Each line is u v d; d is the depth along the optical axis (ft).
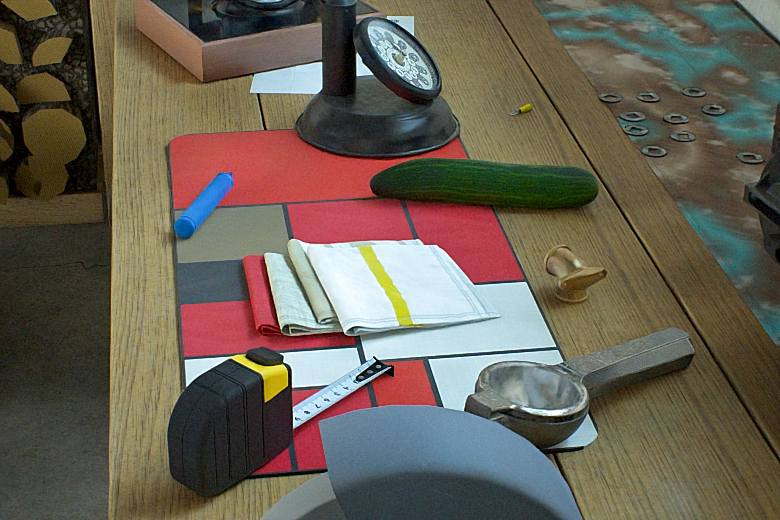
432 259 4.012
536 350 3.675
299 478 3.229
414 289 3.834
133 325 3.769
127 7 5.832
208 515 3.115
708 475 3.257
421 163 4.322
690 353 3.610
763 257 4.119
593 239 4.204
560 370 3.372
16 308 9.496
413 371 3.586
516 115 4.959
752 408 3.485
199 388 3.103
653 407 3.482
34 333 9.238
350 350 3.664
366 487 2.046
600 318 3.829
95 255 10.117
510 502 2.097
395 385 3.532
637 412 3.463
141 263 4.049
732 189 4.488
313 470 3.241
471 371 3.589
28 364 8.932
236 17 5.325
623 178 4.551
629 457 3.311
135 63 5.320
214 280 3.956
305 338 3.710
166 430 3.377
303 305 3.782
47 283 9.778
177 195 4.390
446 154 4.664
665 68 5.339
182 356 3.630
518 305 3.864
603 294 3.936
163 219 4.275
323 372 3.577
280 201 4.365
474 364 3.616
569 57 5.427
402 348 3.675
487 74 5.272
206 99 5.043
